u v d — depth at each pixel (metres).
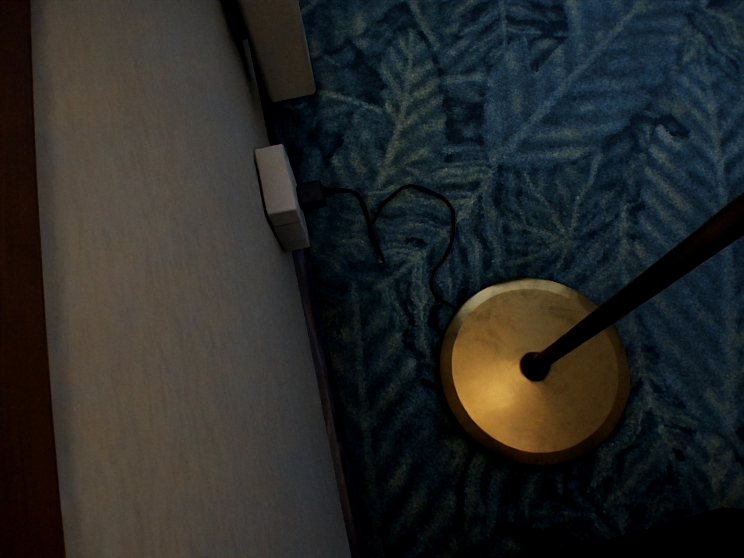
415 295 1.028
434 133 1.122
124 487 0.172
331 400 0.838
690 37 1.176
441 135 1.120
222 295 0.358
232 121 0.582
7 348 0.078
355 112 1.138
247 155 0.637
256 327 0.449
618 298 0.578
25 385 0.080
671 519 0.915
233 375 0.340
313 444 0.640
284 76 0.815
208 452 0.261
